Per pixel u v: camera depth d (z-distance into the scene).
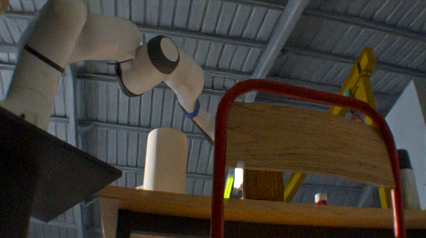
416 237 1.051
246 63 6.548
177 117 7.436
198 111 1.483
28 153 0.761
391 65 6.266
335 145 0.778
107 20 1.120
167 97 7.179
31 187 0.792
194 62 1.355
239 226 0.985
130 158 7.948
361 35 5.631
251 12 5.403
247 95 7.131
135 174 8.209
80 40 1.078
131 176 8.227
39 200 0.911
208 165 8.178
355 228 1.035
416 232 1.059
